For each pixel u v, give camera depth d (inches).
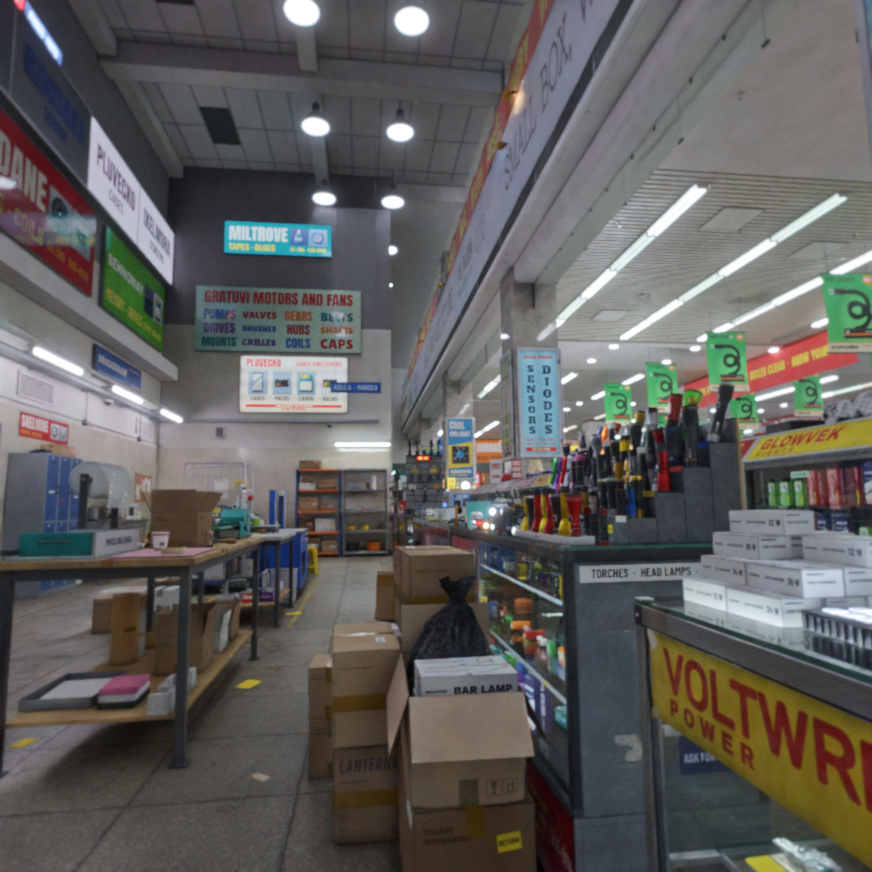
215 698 128.42
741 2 176.53
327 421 514.35
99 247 388.31
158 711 95.93
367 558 473.21
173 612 131.91
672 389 552.79
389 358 535.97
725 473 60.46
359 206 549.23
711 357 453.81
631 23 196.63
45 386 320.32
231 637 149.14
